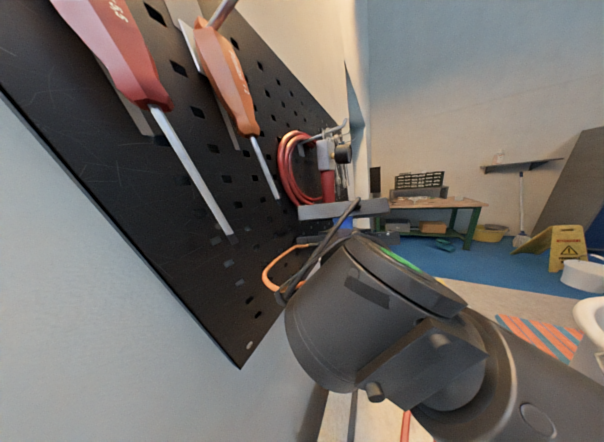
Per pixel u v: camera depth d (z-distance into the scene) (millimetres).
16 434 67
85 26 61
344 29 661
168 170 104
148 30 95
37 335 71
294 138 229
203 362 136
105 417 88
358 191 1905
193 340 129
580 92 1420
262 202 204
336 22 543
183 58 112
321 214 188
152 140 106
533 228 1989
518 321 413
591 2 1225
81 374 81
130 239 88
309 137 261
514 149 1751
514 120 1657
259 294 182
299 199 253
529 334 380
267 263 194
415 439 252
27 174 69
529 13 1353
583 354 236
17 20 61
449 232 2172
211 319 130
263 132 190
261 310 185
